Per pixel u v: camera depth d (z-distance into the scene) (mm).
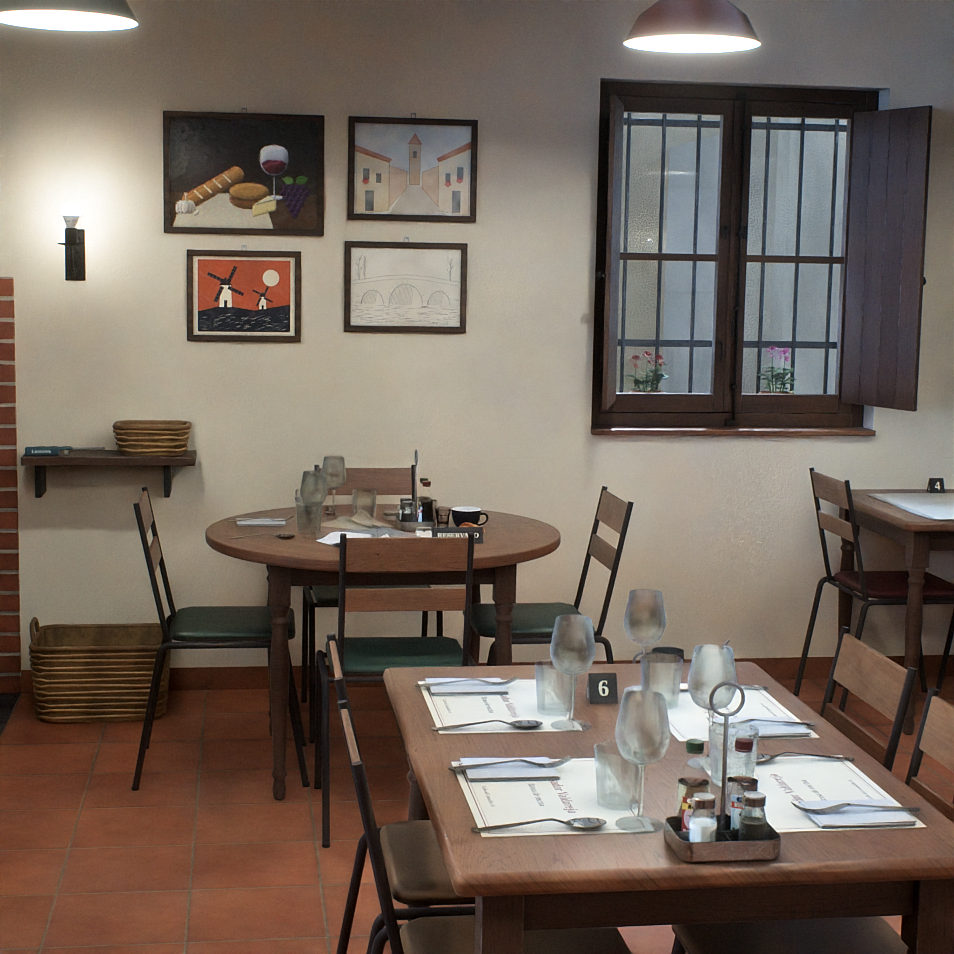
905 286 6088
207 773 5173
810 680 6466
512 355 6164
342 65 5939
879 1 6181
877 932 2831
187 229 5923
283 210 5969
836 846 2452
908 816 2564
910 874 2400
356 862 3378
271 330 6020
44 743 5455
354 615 6210
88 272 5910
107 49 5819
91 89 5829
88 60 5814
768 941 2789
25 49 5780
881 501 6040
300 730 5470
